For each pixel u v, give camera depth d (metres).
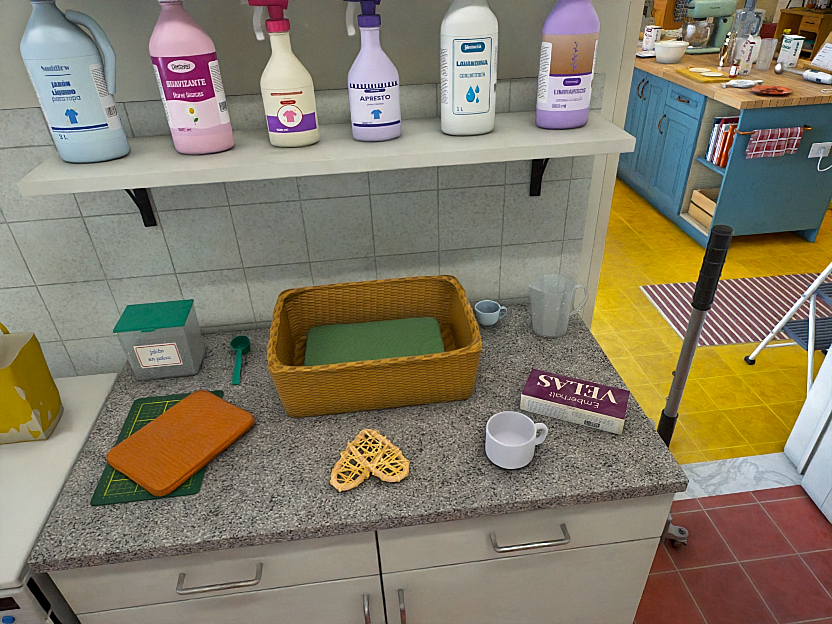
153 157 1.001
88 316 1.316
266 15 1.036
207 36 0.928
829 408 1.901
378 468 0.982
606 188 1.306
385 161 0.970
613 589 1.150
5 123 1.074
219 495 0.959
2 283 1.247
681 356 1.433
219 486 0.975
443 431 1.067
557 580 1.107
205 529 0.904
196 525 0.911
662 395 2.442
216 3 1.016
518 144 0.994
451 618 1.135
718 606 1.673
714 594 1.704
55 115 0.937
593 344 1.278
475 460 1.005
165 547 0.884
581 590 1.138
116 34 1.023
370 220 1.272
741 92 3.151
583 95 1.030
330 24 1.056
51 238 1.205
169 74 0.927
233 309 1.352
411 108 1.150
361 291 1.290
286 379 1.037
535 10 1.086
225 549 0.905
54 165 0.982
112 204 1.182
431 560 1.021
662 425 1.557
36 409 1.102
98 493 0.968
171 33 0.898
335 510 0.926
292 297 1.277
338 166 0.965
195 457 1.003
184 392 1.186
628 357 2.668
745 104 3.001
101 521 0.923
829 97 3.036
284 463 1.014
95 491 0.972
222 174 0.948
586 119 1.066
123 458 1.007
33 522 0.974
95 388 1.269
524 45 1.117
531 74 1.149
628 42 1.138
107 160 0.990
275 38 0.933
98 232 1.211
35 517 0.983
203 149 0.995
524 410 1.107
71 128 0.947
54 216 1.181
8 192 1.144
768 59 3.912
